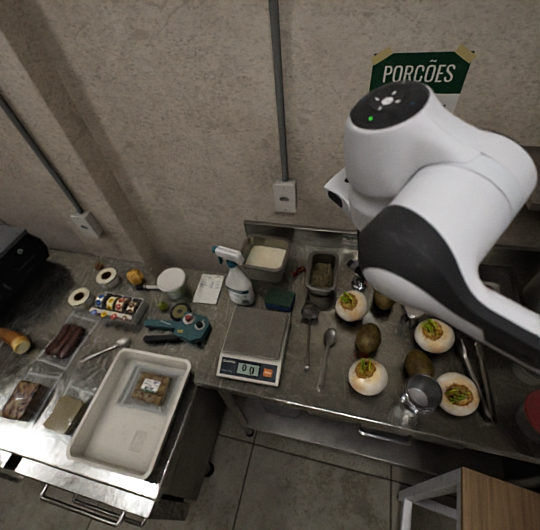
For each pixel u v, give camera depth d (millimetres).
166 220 1409
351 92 823
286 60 802
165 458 990
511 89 735
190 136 1043
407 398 776
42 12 855
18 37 861
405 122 274
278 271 1079
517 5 627
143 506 966
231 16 758
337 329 1029
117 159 1200
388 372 927
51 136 1056
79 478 1031
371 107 296
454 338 901
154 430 1043
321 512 1417
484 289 262
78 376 1193
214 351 1026
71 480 1030
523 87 727
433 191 272
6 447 1060
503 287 1032
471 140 275
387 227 270
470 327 276
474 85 746
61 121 1016
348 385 916
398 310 1049
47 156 1134
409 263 256
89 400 1131
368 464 1511
